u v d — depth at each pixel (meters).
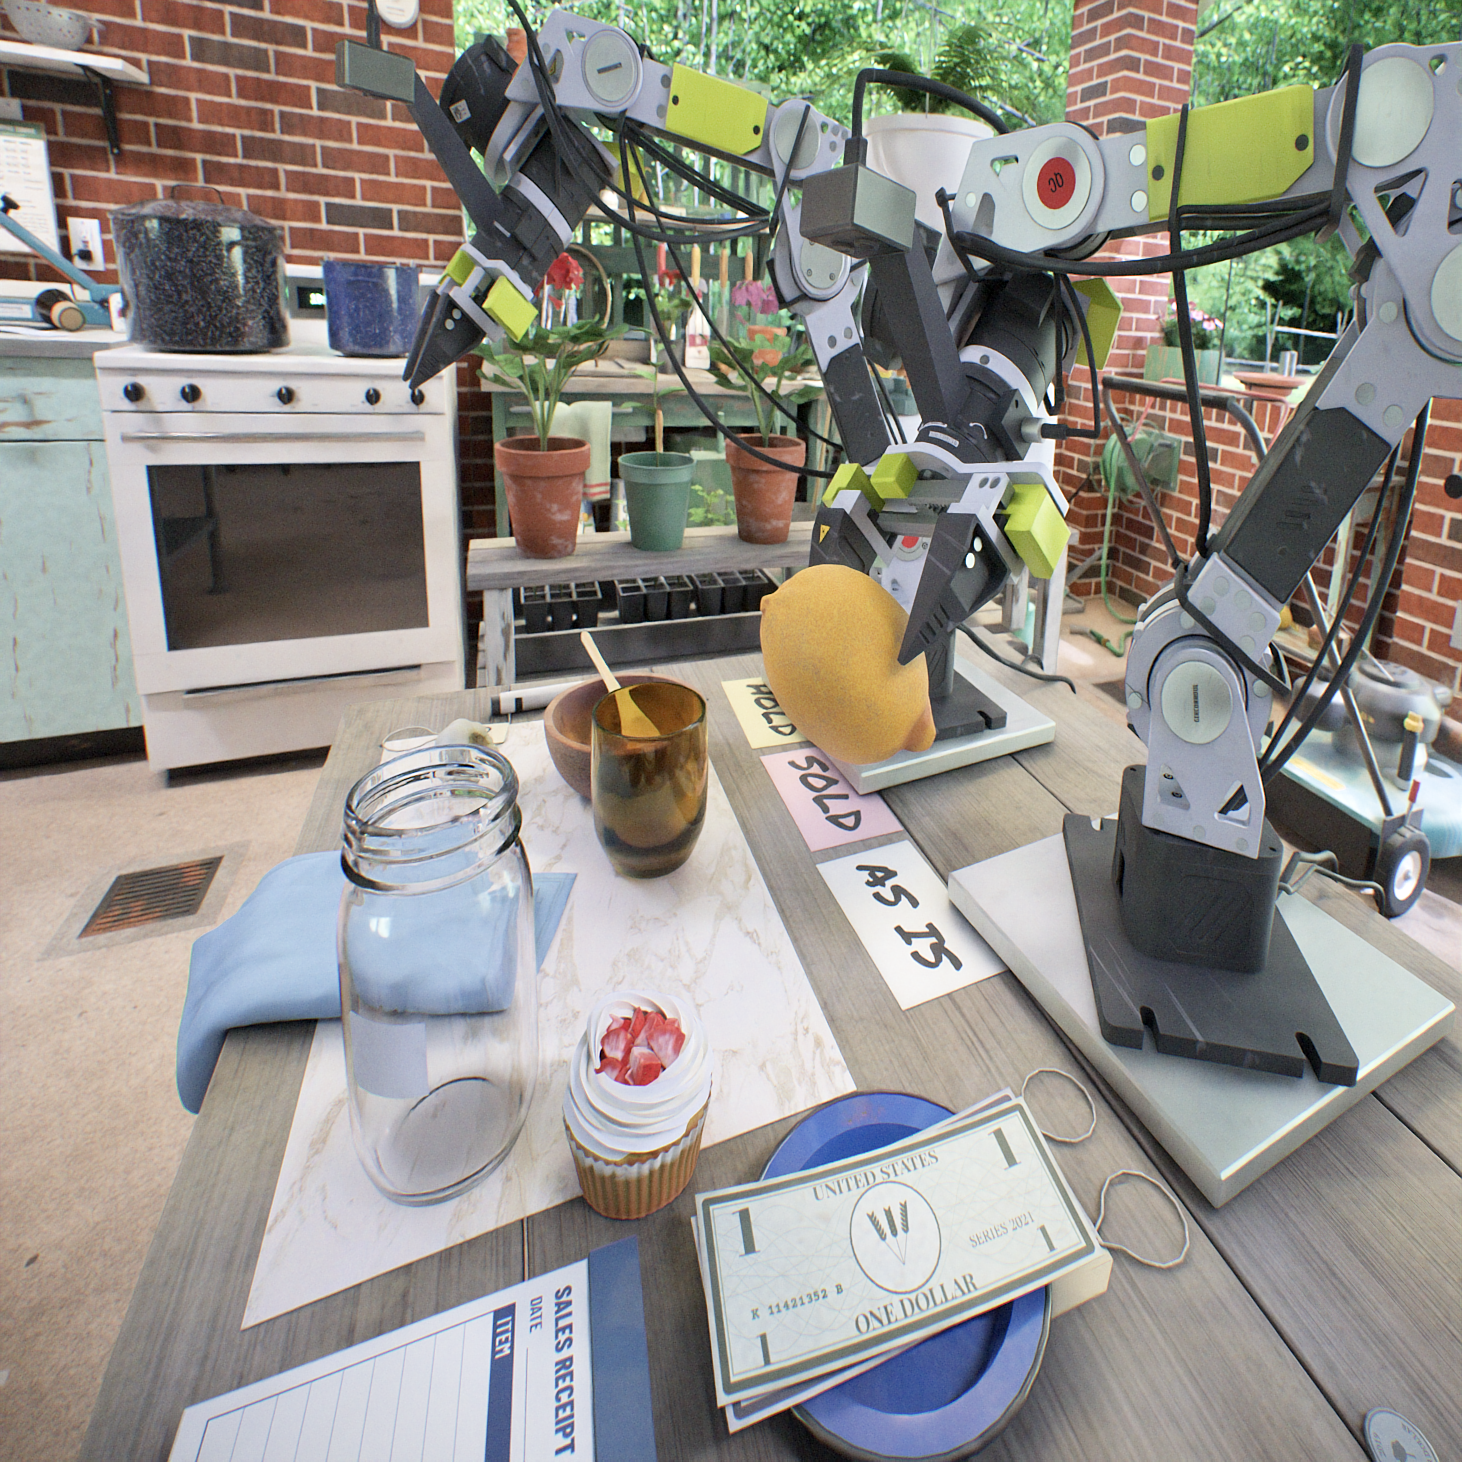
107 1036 1.471
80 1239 1.170
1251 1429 0.289
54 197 2.403
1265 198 0.390
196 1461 0.256
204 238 1.971
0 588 2.052
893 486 0.446
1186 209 0.396
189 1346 0.291
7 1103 1.346
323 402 2.131
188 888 1.821
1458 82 0.349
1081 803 0.652
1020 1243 0.319
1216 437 3.508
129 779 2.181
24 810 2.038
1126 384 1.815
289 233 2.648
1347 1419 0.294
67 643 2.126
